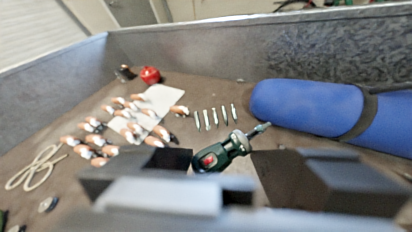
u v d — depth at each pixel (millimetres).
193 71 841
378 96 288
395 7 295
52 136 673
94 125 584
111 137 588
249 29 479
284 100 361
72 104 845
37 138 684
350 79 459
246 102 587
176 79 858
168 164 77
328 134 349
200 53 687
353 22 346
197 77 826
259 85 430
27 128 696
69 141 515
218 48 609
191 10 2368
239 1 1924
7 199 464
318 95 328
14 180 518
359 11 324
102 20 1664
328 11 348
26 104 672
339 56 420
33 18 1254
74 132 662
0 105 603
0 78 584
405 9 291
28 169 545
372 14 318
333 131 331
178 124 568
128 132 493
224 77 751
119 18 1849
